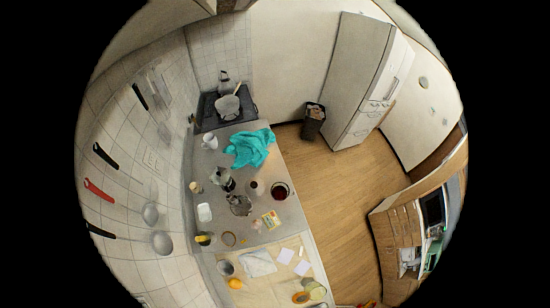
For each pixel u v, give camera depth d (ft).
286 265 1.435
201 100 3.713
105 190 0.266
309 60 3.823
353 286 2.330
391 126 5.977
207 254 1.443
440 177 0.889
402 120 4.852
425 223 1.050
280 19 2.214
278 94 5.020
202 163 2.336
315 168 5.483
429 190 1.189
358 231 3.870
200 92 3.718
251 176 2.241
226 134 2.744
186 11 0.280
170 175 1.490
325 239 3.845
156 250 0.564
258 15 1.979
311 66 4.085
